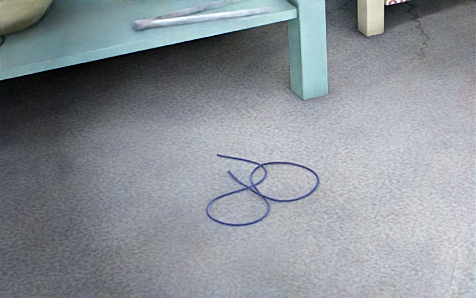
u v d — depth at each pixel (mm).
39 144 1904
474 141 1926
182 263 1591
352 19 2419
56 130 1950
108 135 1935
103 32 1849
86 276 1561
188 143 1911
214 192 1767
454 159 1868
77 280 1553
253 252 1618
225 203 1738
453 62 2221
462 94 2091
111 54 1804
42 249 1620
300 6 1945
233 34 2339
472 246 1635
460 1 2520
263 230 1670
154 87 2107
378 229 1675
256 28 2369
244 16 1917
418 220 1698
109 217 1699
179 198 1750
